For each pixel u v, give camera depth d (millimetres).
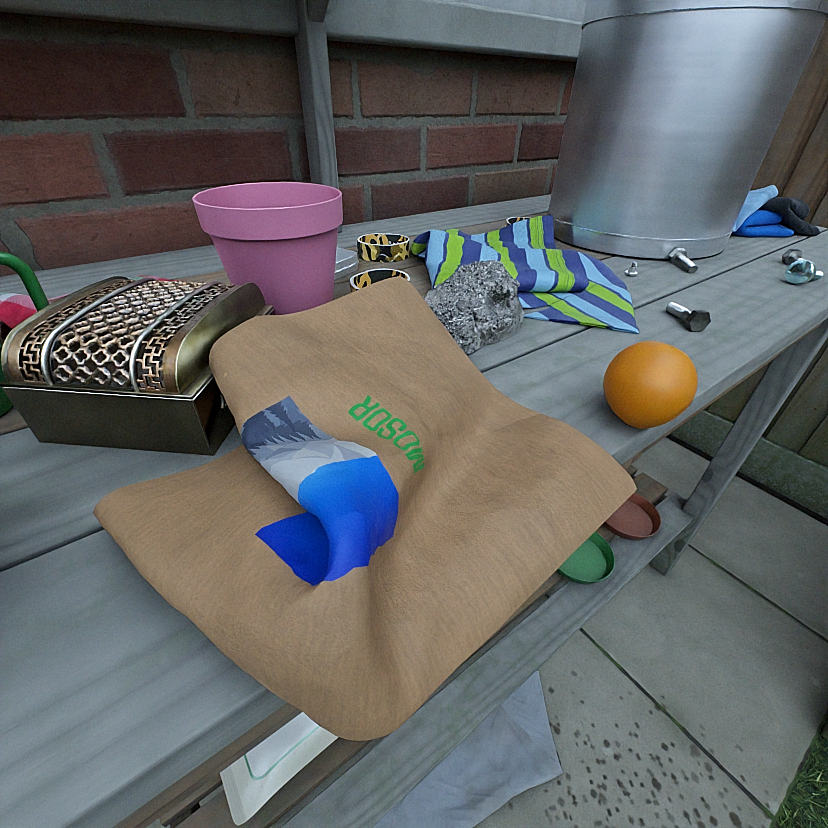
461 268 334
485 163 777
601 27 465
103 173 476
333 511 136
